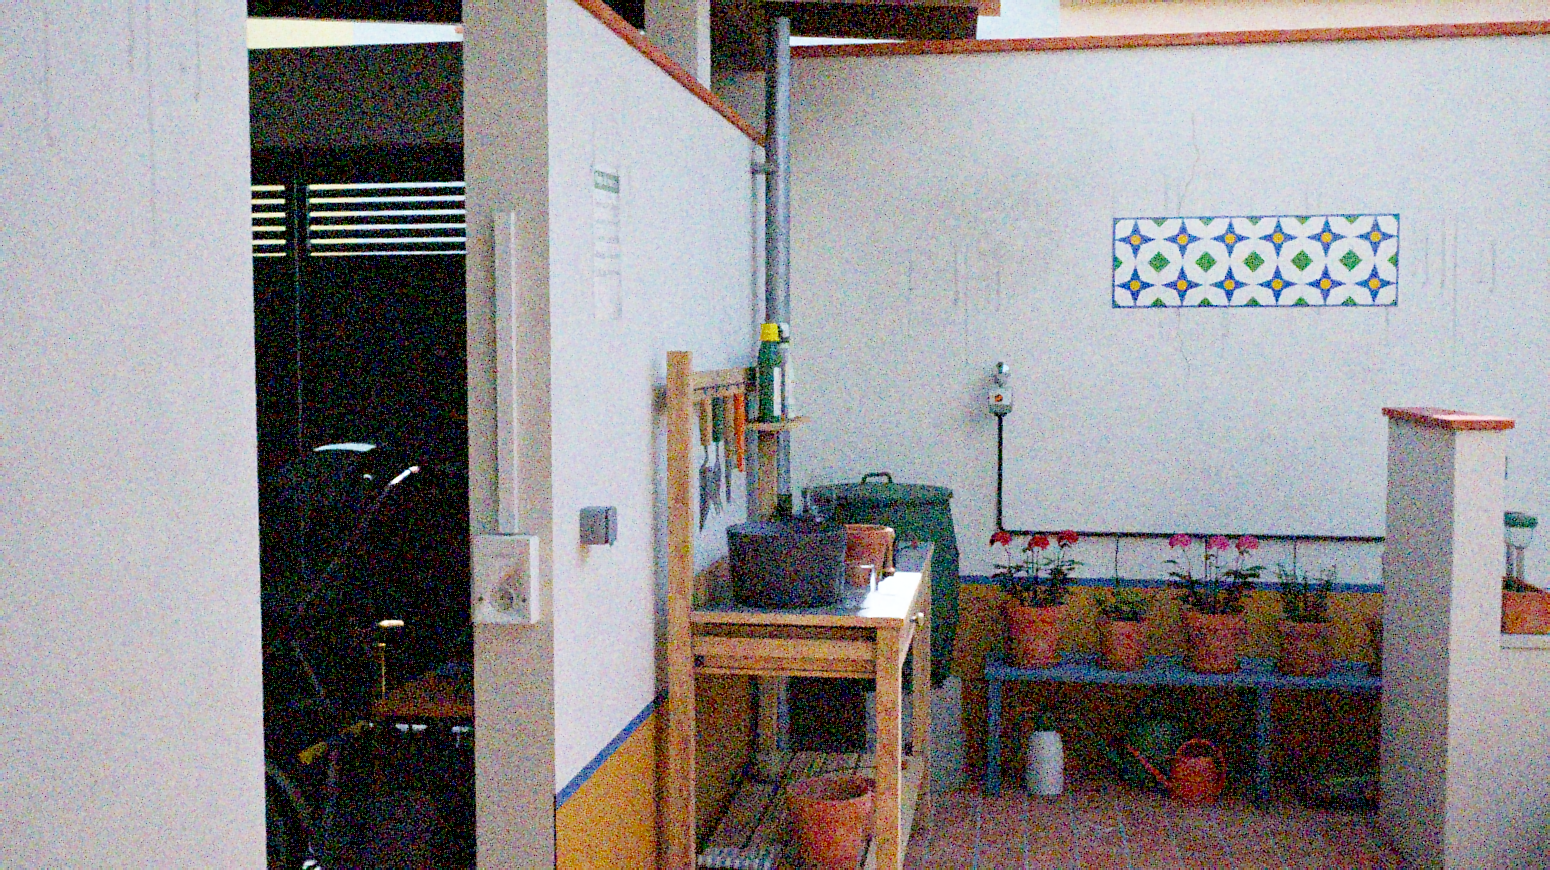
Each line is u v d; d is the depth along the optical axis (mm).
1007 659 4975
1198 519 5118
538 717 2696
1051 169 5123
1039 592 5218
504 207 2647
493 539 2637
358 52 5489
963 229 5183
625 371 3160
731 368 4116
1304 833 4530
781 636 3421
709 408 3490
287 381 5805
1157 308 5096
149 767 1426
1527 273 4903
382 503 5233
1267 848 4397
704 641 3410
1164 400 5111
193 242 1494
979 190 5166
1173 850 4381
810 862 3548
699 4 3890
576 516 2814
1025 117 5126
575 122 2786
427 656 5784
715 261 4099
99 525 1345
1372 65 4939
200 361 1509
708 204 4000
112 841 1368
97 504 1341
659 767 3494
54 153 1277
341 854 4364
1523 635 3882
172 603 1462
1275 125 4999
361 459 5412
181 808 1481
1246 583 4875
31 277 1249
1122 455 5145
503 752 2711
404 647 5797
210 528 1531
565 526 2745
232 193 1568
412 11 5478
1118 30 9868
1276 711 5116
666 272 3524
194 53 1493
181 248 1473
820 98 5233
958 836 4510
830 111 5230
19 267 1234
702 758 3980
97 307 1339
